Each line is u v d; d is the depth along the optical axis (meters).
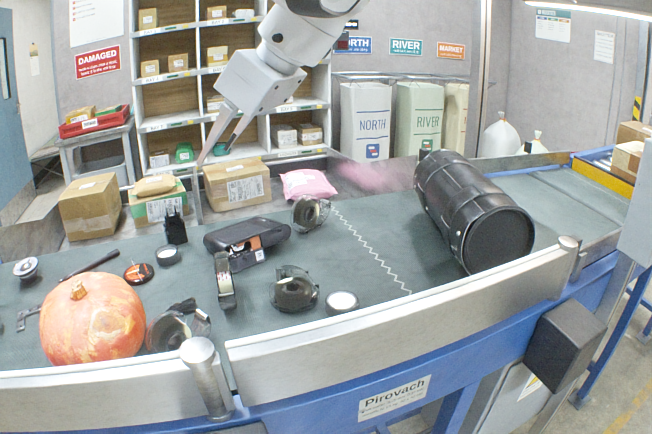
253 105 0.409
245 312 0.554
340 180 1.472
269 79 0.392
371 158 2.741
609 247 0.653
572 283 0.608
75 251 0.683
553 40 2.693
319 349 0.385
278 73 0.414
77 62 1.933
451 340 0.477
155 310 0.543
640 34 1.779
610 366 1.292
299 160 1.535
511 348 0.563
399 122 2.891
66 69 1.918
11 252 0.672
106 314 0.395
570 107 2.741
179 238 0.719
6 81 2.461
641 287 0.891
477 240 0.566
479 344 0.506
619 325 0.981
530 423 1.123
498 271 0.483
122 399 0.317
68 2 1.705
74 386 0.288
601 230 0.783
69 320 0.368
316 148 2.548
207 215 1.245
